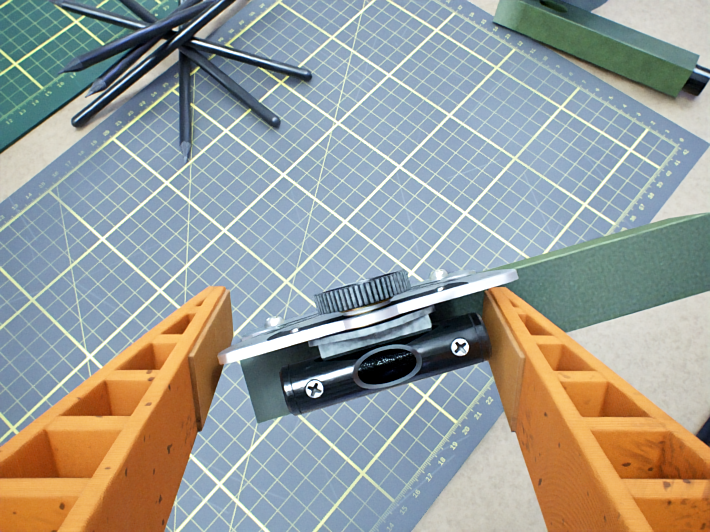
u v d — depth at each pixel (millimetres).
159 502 99
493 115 386
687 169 368
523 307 136
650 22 418
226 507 298
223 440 310
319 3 426
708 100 392
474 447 307
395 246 351
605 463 83
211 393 129
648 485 80
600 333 332
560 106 388
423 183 367
